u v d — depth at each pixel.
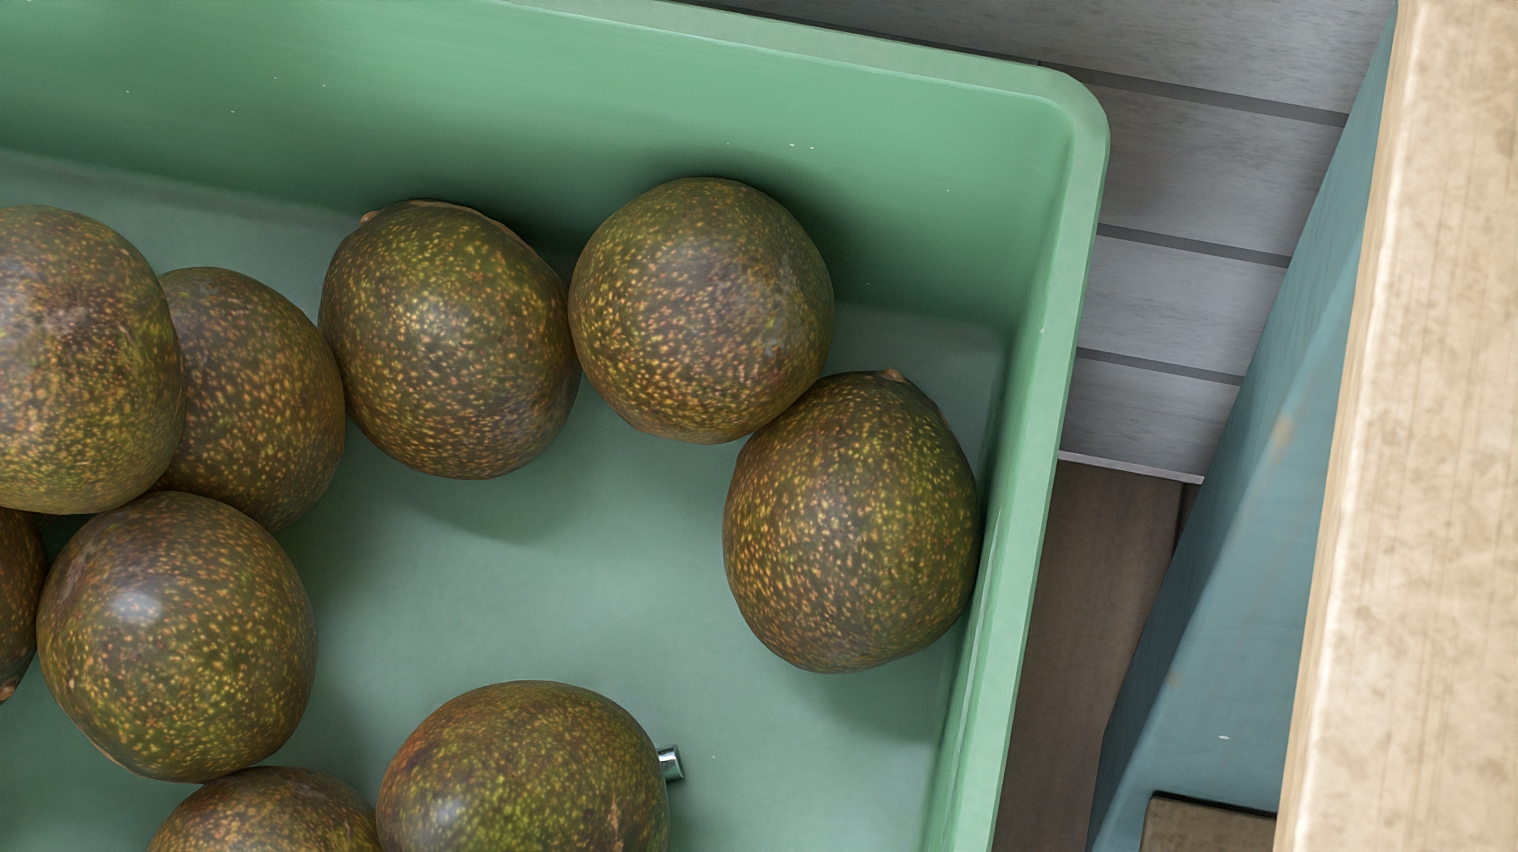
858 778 1.147
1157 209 1.289
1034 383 1.011
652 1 1.044
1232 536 1.070
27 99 1.165
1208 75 1.184
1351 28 1.137
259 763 1.147
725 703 1.154
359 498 1.172
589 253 1.106
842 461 1.098
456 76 1.091
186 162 1.187
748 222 1.089
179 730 1.046
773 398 1.097
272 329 1.089
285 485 1.098
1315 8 1.129
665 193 1.100
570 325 1.118
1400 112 0.616
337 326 1.126
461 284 1.111
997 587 0.995
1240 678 1.192
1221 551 1.088
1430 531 0.593
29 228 1.000
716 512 1.172
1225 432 1.148
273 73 1.113
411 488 1.173
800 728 1.152
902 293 1.178
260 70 1.113
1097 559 1.528
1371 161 0.862
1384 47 0.881
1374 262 0.612
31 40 1.124
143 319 1.006
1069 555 1.528
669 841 1.141
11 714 1.151
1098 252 1.333
